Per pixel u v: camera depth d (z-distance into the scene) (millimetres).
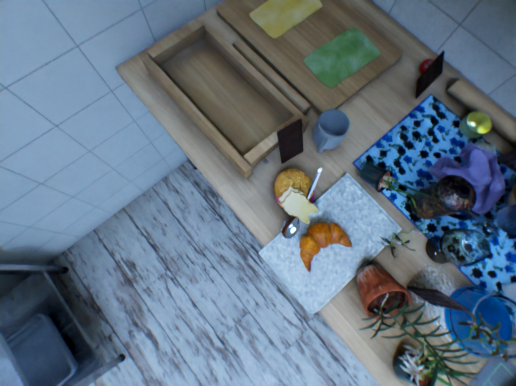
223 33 913
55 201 1197
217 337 1466
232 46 824
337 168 788
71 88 849
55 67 769
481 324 529
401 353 659
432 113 844
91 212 1455
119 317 1482
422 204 707
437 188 645
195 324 1481
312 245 675
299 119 703
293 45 883
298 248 718
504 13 722
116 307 1496
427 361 559
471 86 876
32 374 1234
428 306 689
